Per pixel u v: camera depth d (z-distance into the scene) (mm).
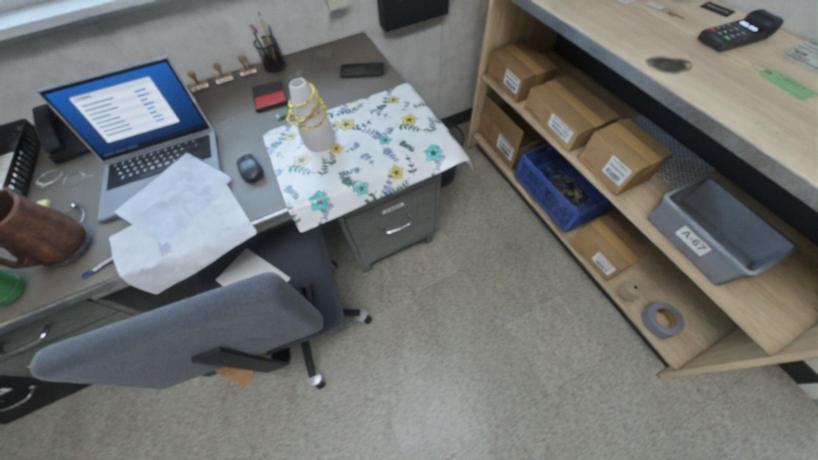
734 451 1097
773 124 676
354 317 1407
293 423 1202
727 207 957
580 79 1444
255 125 1012
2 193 674
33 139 985
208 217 826
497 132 1639
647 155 1006
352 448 1153
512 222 1632
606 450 1116
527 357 1290
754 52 816
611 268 1262
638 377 1234
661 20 915
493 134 1682
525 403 1205
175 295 1144
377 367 1295
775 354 812
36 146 986
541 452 1122
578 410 1185
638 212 1057
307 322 692
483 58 1421
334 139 939
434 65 1594
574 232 1452
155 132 927
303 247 1085
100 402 1265
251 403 1243
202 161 915
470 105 1948
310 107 815
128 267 753
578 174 1600
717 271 889
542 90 1260
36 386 1130
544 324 1356
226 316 528
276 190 866
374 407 1219
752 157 662
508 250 1549
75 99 817
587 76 1454
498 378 1254
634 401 1192
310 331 741
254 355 741
